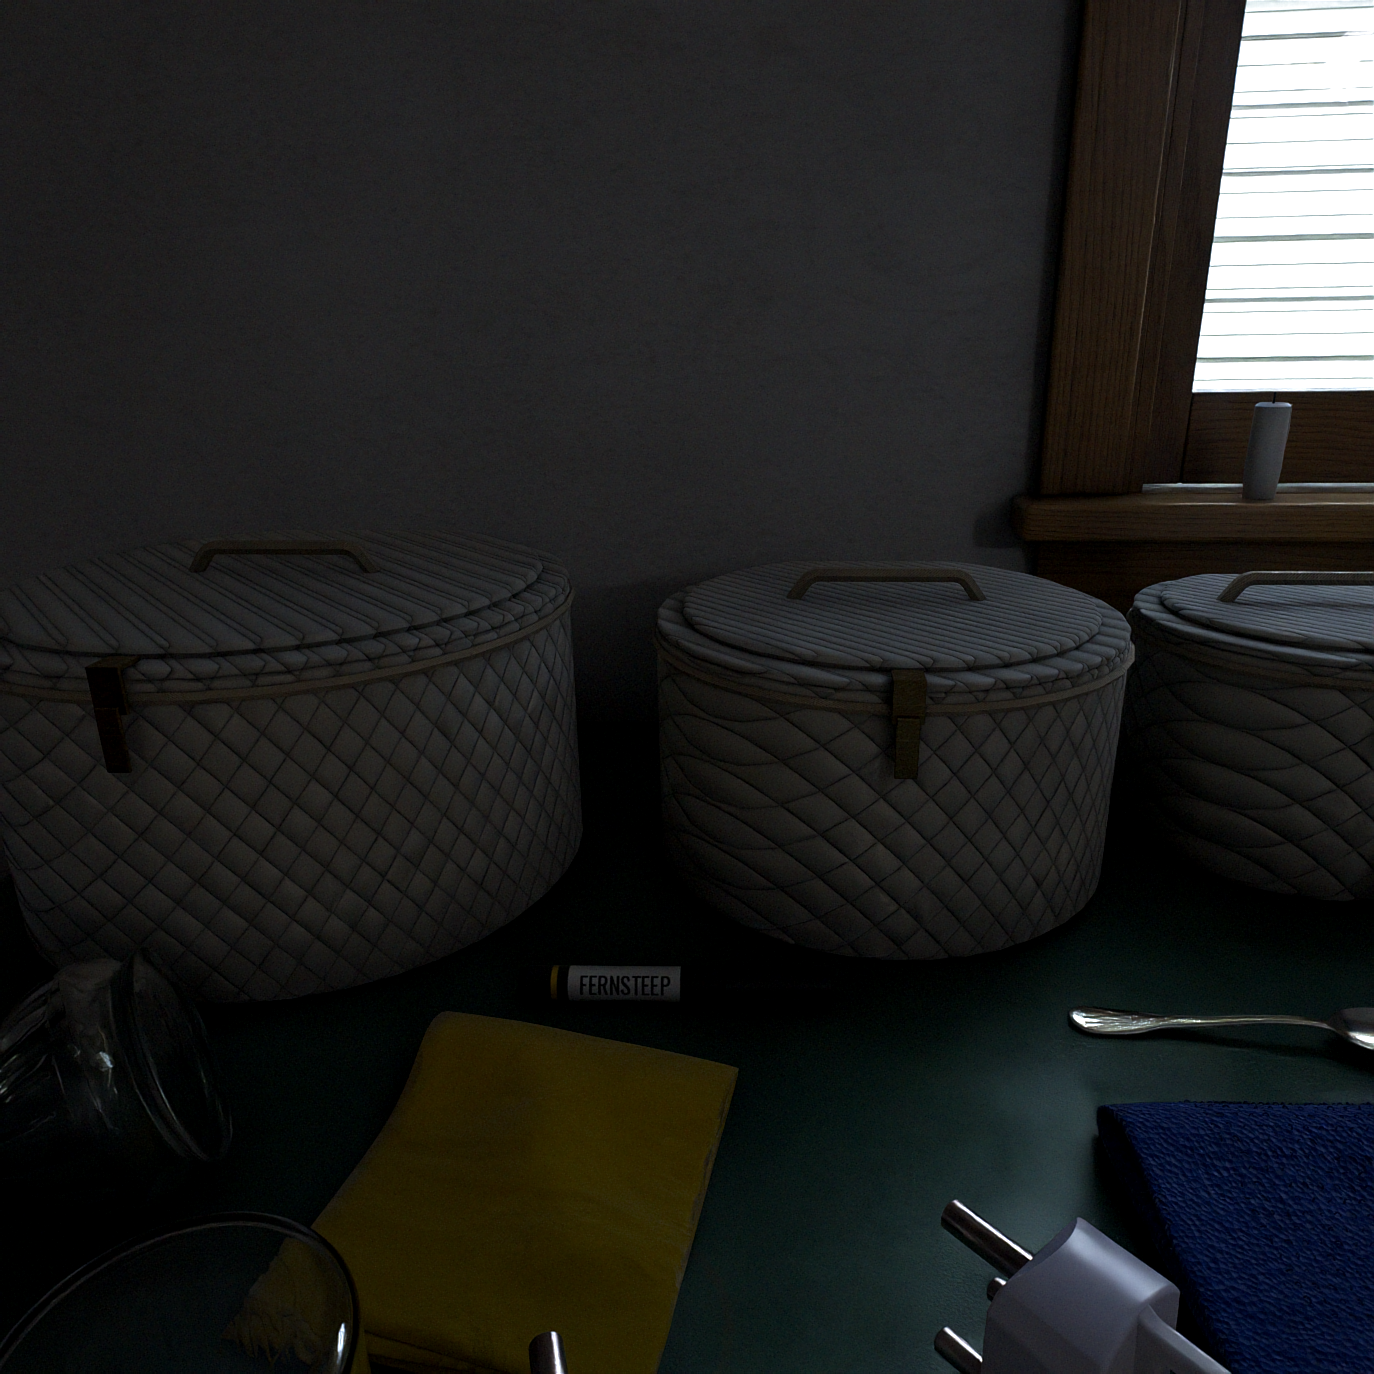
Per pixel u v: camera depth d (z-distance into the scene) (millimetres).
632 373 734
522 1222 340
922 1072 419
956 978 478
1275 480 689
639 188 694
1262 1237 326
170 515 803
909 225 685
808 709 457
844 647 471
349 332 744
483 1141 370
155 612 473
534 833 528
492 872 505
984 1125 390
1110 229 663
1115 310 678
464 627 463
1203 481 750
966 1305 319
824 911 486
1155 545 724
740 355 723
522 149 693
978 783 458
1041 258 684
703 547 770
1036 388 711
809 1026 447
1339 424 728
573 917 534
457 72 682
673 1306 313
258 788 432
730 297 711
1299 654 502
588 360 734
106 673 406
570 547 780
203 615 466
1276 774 522
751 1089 411
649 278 712
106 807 434
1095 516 687
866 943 485
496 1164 360
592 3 661
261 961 458
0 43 703
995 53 648
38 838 457
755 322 715
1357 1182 344
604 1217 338
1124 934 510
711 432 742
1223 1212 334
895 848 467
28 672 423
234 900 446
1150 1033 439
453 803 478
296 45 686
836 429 733
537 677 512
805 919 491
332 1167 376
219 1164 379
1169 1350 238
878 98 663
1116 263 669
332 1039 445
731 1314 317
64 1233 350
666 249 705
